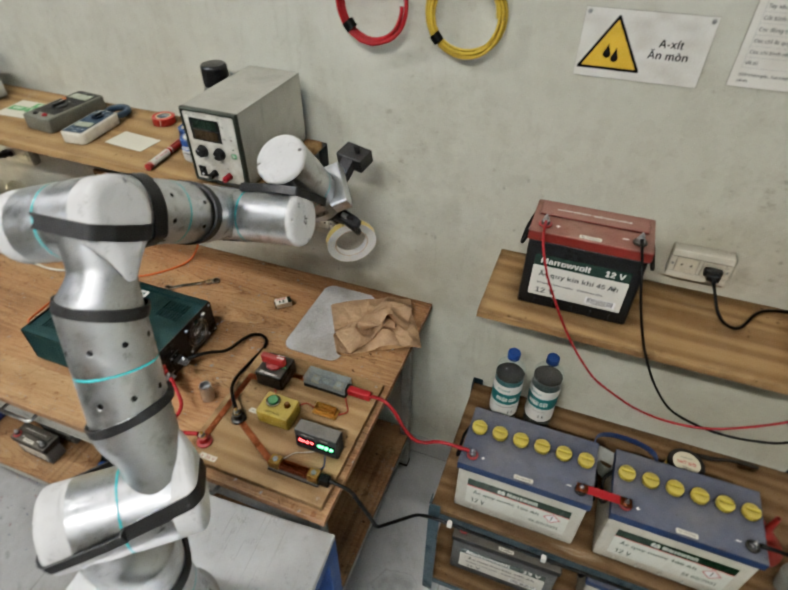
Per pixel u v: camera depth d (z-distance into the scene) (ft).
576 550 4.326
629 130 3.569
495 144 3.963
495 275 4.229
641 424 5.168
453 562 5.446
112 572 2.434
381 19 3.707
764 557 3.649
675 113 3.408
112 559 2.379
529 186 4.071
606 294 3.692
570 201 4.026
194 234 2.936
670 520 3.838
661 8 3.102
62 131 4.290
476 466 4.154
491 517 4.528
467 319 5.145
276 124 3.899
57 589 5.655
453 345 5.435
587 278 3.668
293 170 3.181
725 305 3.968
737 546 3.703
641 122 3.512
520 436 4.280
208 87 4.092
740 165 3.459
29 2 4.710
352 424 4.066
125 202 2.177
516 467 4.149
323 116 4.344
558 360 4.682
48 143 4.334
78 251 2.107
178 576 2.784
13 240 2.199
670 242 3.943
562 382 5.204
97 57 4.811
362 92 4.092
